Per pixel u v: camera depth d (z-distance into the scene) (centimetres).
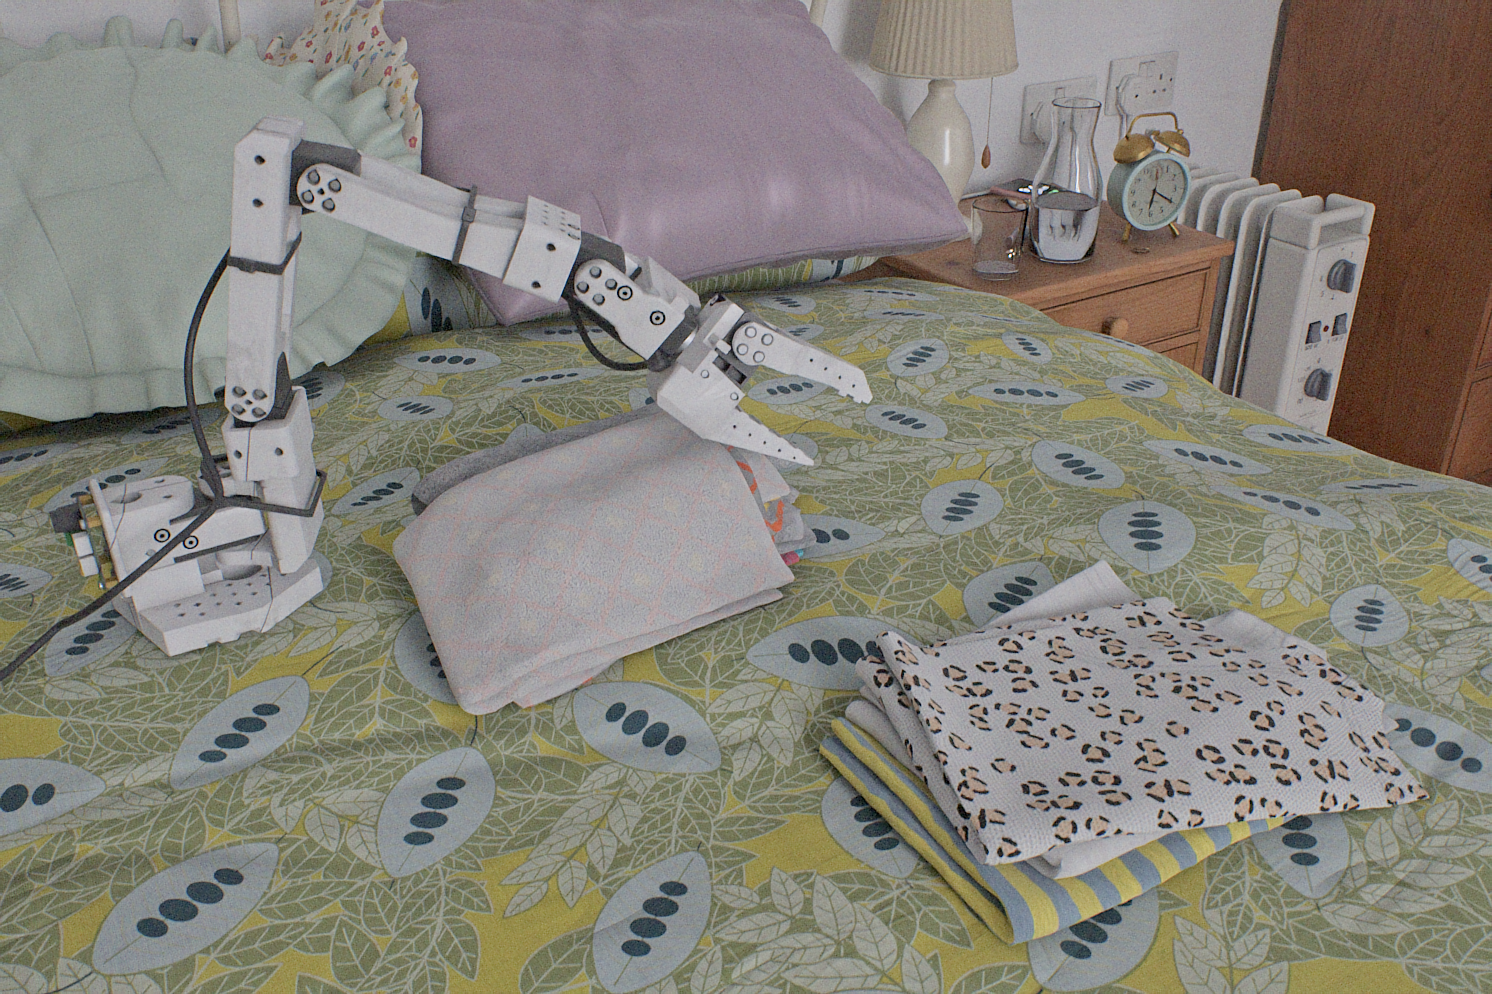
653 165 112.5
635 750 61.1
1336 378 200.6
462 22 121.1
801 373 69.2
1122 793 53.7
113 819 57.7
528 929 52.2
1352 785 56.6
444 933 52.2
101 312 94.8
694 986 49.6
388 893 54.1
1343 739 58.5
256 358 63.4
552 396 94.8
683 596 68.2
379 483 85.9
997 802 53.2
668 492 69.9
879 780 57.4
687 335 66.8
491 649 63.8
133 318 95.4
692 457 71.9
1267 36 217.8
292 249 63.6
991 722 58.4
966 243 173.8
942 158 169.5
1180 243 172.7
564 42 122.3
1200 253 170.6
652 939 51.5
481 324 125.9
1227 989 48.7
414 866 55.5
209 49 117.9
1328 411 203.3
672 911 52.6
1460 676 65.9
